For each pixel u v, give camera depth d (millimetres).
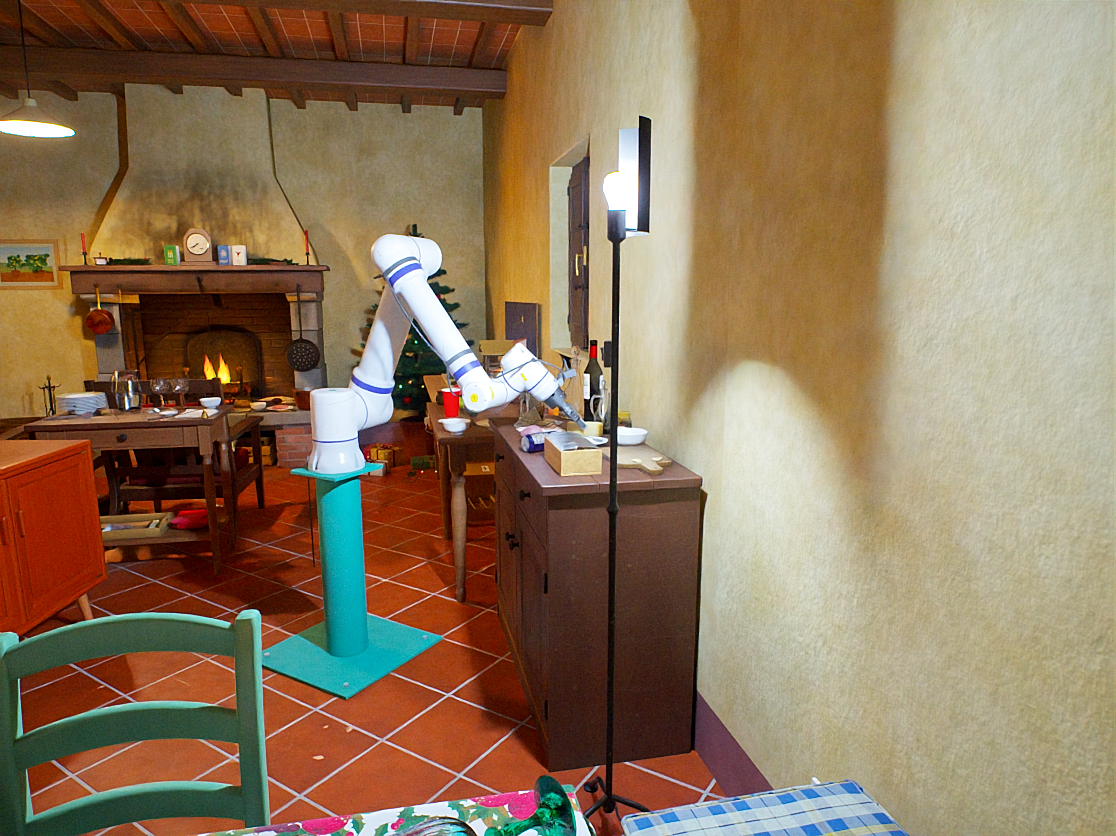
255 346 6214
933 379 1145
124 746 2186
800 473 1541
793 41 1493
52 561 2701
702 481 1991
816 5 1407
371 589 3371
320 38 4577
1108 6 833
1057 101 906
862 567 1344
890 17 1202
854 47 1299
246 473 4340
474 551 3868
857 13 1286
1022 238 969
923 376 1167
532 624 2248
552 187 3824
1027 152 954
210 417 3406
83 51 4465
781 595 1639
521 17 3653
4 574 2447
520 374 2442
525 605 2364
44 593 2654
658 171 2276
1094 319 872
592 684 2049
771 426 1654
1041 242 940
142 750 2167
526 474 2119
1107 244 851
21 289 5836
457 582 3211
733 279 1808
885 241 1243
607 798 1814
